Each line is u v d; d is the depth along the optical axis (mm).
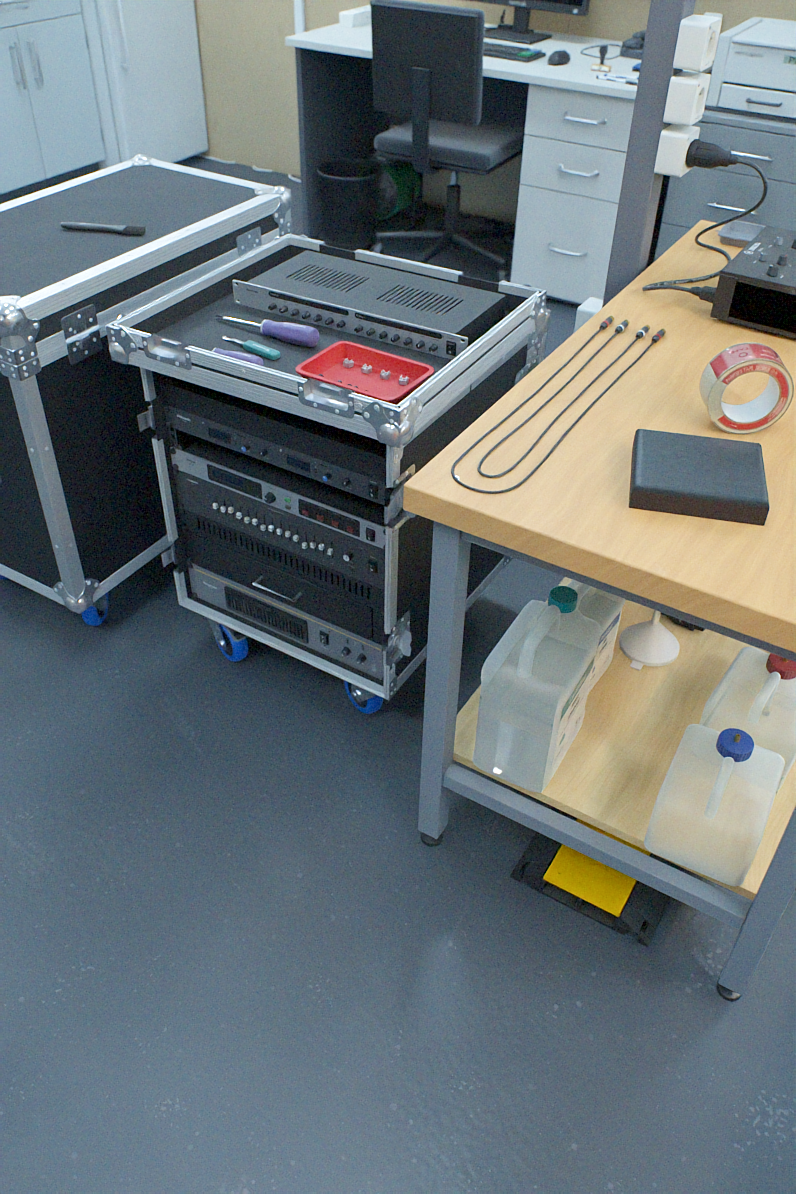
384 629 1714
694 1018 1492
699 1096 1403
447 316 1656
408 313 1665
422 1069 1424
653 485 1187
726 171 3161
